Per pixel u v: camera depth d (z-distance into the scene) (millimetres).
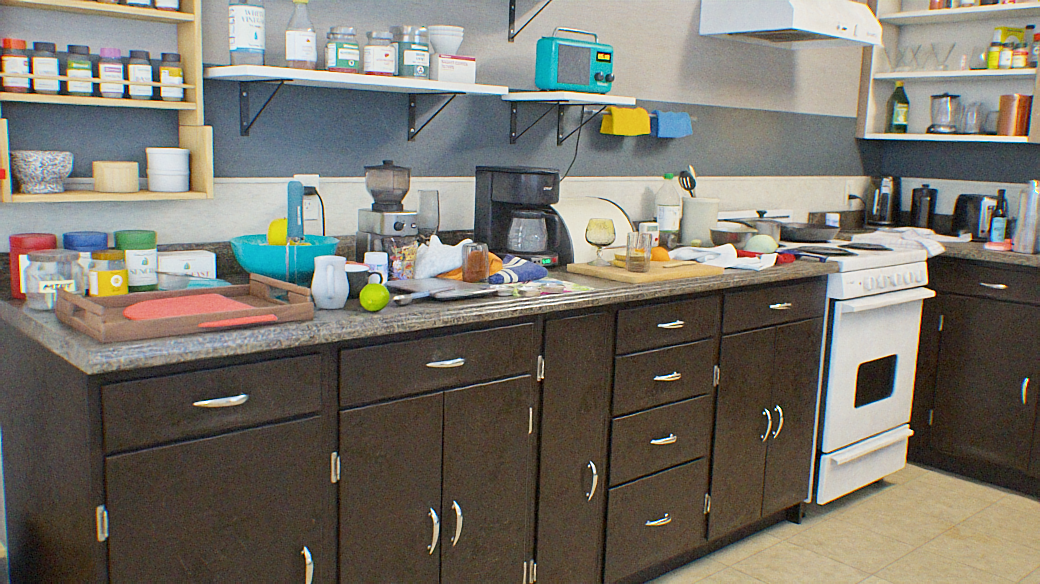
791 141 3820
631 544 2486
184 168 2030
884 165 4361
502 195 2501
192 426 1601
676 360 2502
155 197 1959
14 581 1980
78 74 1893
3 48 1817
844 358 3072
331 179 2400
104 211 2037
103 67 1936
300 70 2013
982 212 3753
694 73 3334
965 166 4085
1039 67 3568
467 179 2702
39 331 1647
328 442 1805
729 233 3049
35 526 1805
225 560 1681
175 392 1572
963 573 2821
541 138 2879
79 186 1994
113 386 1500
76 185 1990
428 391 1954
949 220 4137
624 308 2341
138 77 1971
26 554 1879
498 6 2690
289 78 2018
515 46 2755
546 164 2910
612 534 2425
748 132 3608
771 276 2710
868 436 3274
